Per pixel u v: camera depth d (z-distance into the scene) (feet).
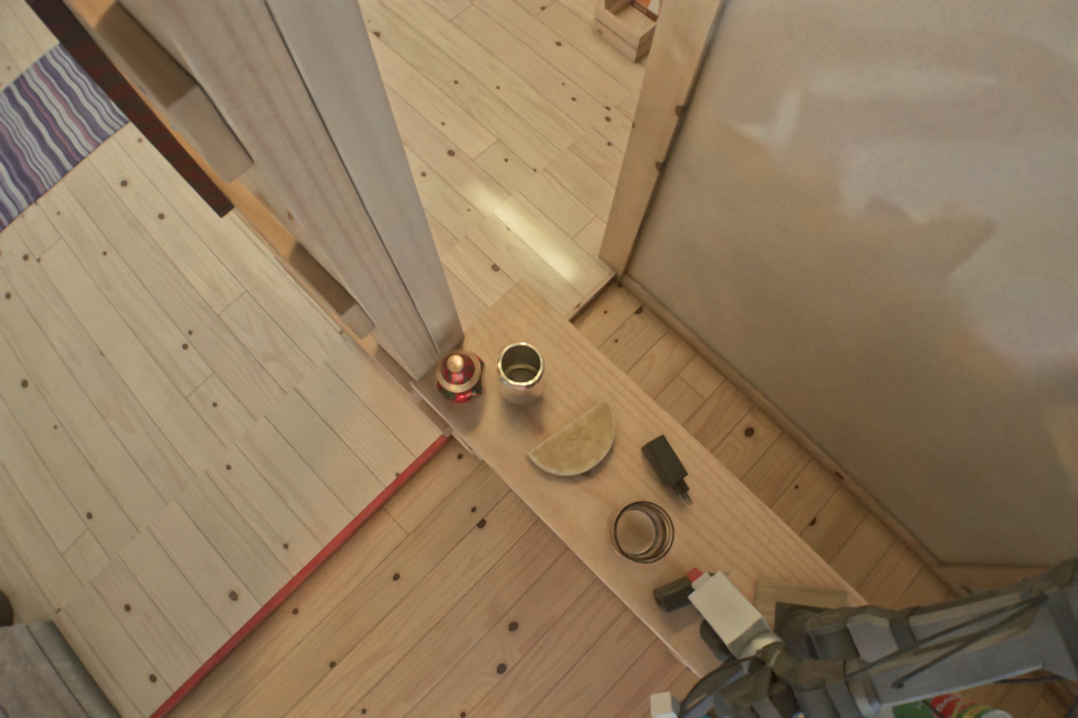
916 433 4.434
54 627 5.253
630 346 6.293
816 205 3.574
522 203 6.480
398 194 1.658
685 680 5.468
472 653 5.499
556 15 7.160
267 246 3.237
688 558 2.766
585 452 2.789
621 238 5.645
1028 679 1.658
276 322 6.081
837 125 3.033
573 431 2.809
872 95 2.744
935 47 2.335
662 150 4.213
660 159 4.307
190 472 5.674
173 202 6.420
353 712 5.337
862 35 2.554
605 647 5.535
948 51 2.303
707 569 2.754
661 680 5.466
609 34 6.907
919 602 5.669
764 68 3.118
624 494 2.835
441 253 6.311
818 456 5.889
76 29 1.228
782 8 2.761
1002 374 3.340
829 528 5.848
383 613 5.573
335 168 1.381
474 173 6.563
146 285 6.162
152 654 5.228
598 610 5.619
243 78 1.011
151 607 5.338
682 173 4.347
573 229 6.412
